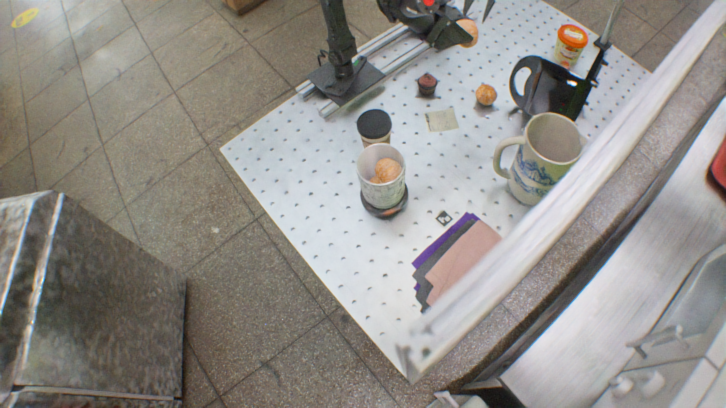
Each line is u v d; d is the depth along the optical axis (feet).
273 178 3.748
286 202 3.616
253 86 7.596
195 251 6.043
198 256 5.999
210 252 6.015
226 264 5.902
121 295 4.028
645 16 7.964
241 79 7.730
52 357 2.799
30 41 10.016
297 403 4.895
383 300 3.135
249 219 6.229
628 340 2.232
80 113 7.937
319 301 5.537
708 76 6.967
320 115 3.996
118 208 6.563
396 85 4.161
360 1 8.610
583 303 2.389
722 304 1.570
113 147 7.277
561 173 2.866
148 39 8.902
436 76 4.182
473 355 5.015
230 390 5.014
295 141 3.927
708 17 1.661
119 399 3.618
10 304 2.516
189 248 6.075
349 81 3.994
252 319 5.478
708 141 2.867
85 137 7.533
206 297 5.676
